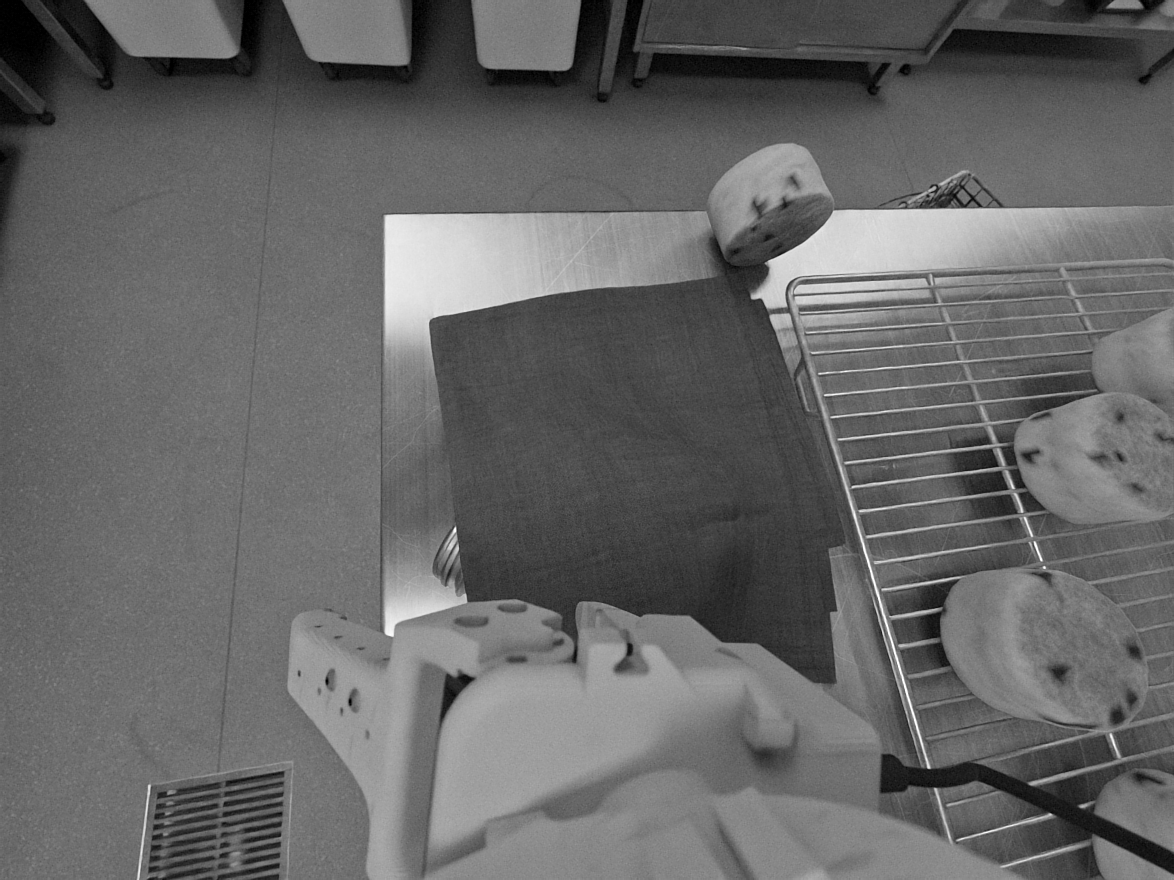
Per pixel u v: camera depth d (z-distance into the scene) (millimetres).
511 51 1364
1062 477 249
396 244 290
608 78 1486
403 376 266
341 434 1140
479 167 1425
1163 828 198
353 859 905
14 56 1343
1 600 959
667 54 1669
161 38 1231
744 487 242
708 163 1541
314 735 956
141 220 1242
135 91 1357
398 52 1330
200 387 1133
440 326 267
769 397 285
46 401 1082
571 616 187
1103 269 357
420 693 82
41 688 925
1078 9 1710
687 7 1341
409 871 78
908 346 288
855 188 1587
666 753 64
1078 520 259
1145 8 1759
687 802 53
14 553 986
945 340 319
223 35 1251
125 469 1059
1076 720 194
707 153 1553
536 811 60
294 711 964
